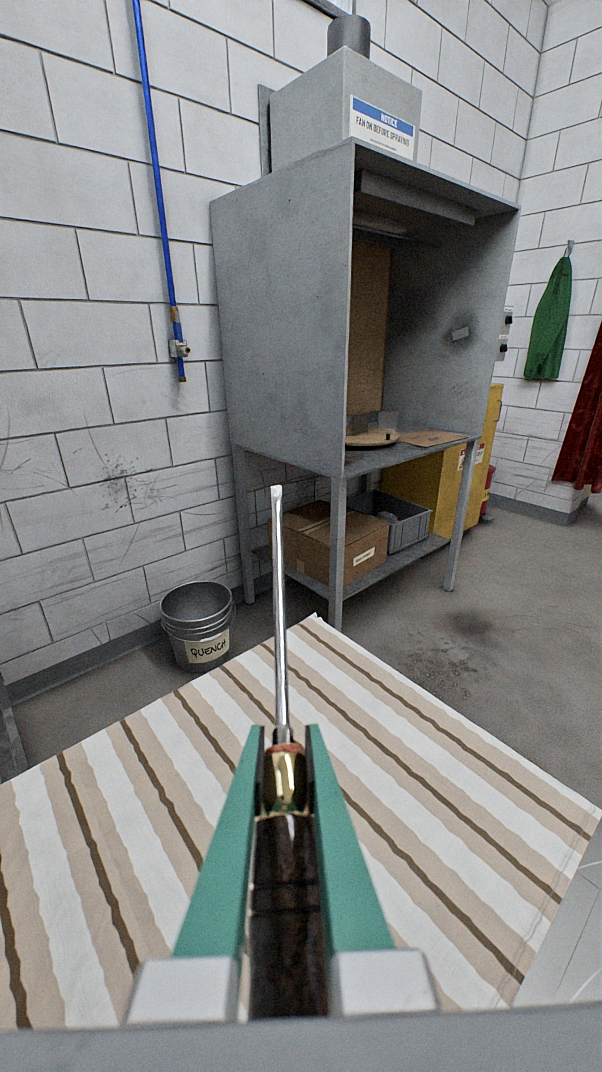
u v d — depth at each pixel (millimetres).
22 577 1473
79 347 1360
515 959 307
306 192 1139
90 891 348
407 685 549
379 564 1937
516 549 2718
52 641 1626
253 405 1628
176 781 436
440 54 1913
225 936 85
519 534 2921
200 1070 55
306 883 129
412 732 488
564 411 2829
